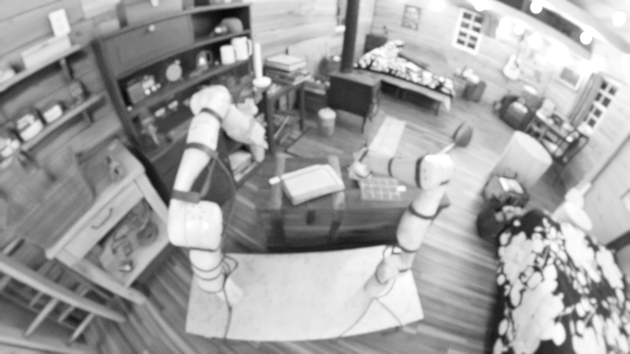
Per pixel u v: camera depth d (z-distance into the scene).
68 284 0.684
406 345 0.917
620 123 0.912
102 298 0.858
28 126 0.364
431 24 3.611
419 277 1.248
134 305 0.910
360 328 0.772
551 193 1.868
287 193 1.068
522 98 2.877
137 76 0.827
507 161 1.752
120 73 0.645
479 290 1.122
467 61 3.677
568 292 0.511
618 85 0.907
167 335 0.838
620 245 0.548
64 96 0.548
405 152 2.249
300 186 1.073
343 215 1.102
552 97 2.546
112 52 0.564
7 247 0.294
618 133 0.947
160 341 0.797
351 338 0.971
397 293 0.892
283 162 1.252
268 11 1.631
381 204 1.062
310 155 2.098
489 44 3.151
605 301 0.379
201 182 1.284
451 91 2.568
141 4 0.595
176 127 1.077
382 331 0.996
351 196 1.093
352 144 2.268
